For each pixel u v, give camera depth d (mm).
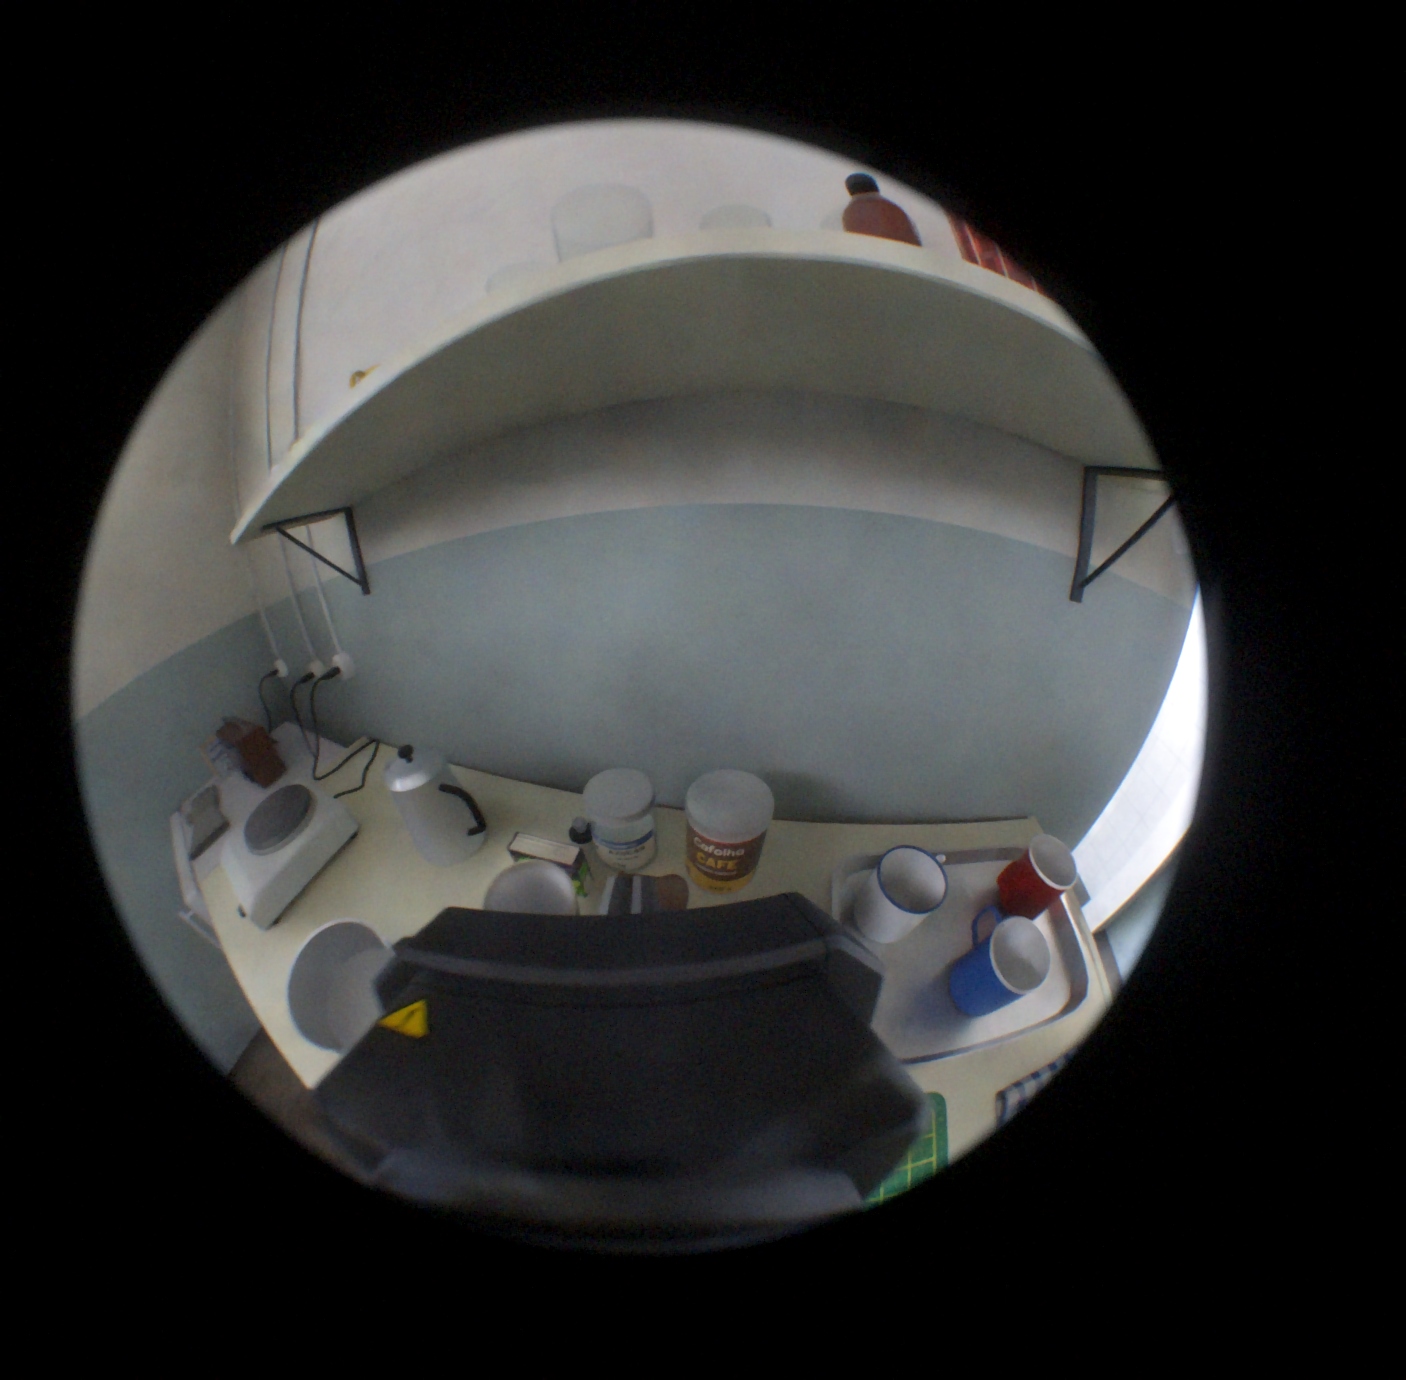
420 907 333
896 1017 174
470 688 504
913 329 82
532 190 116
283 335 236
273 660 787
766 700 375
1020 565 207
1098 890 447
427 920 318
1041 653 231
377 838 428
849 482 246
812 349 138
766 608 328
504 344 126
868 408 204
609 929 64
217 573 532
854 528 264
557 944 58
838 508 260
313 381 297
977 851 285
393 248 158
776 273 72
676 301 103
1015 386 82
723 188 99
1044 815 304
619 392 234
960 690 292
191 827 355
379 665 561
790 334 125
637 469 297
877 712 339
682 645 373
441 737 596
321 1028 147
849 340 116
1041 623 219
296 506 272
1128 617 144
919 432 197
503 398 206
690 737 428
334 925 233
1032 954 126
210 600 525
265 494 194
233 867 254
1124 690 175
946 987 176
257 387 309
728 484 282
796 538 286
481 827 383
